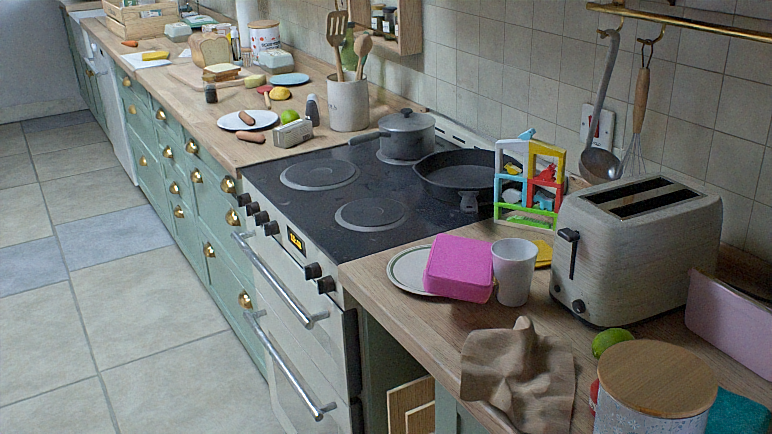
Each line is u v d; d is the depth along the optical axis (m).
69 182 4.164
